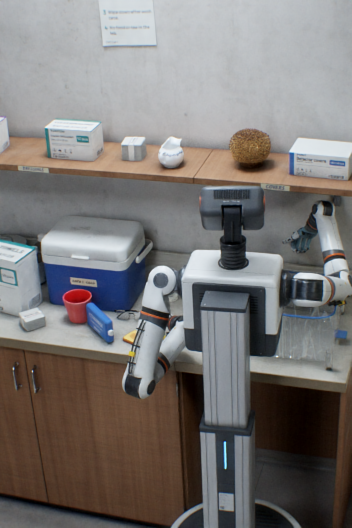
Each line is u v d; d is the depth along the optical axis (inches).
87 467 142.38
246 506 116.72
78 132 132.35
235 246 107.51
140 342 113.29
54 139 134.24
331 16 121.67
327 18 121.97
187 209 142.28
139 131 138.49
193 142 136.67
